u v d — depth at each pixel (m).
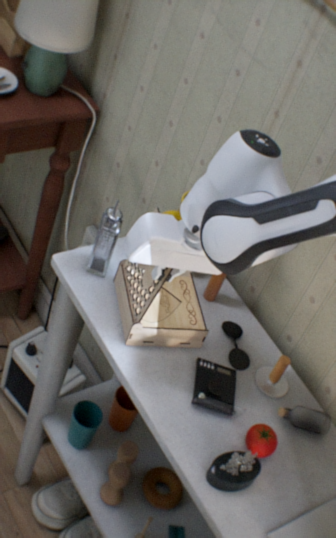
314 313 1.409
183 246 1.195
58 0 1.597
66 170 1.976
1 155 1.792
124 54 1.751
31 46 1.761
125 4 1.708
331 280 1.357
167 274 1.263
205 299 1.516
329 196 0.914
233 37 1.439
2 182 2.468
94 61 1.864
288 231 0.956
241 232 0.992
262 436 1.266
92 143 1.948
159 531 1.657
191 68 1.562
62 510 1.909
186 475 1.220
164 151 1.698
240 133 1.079
